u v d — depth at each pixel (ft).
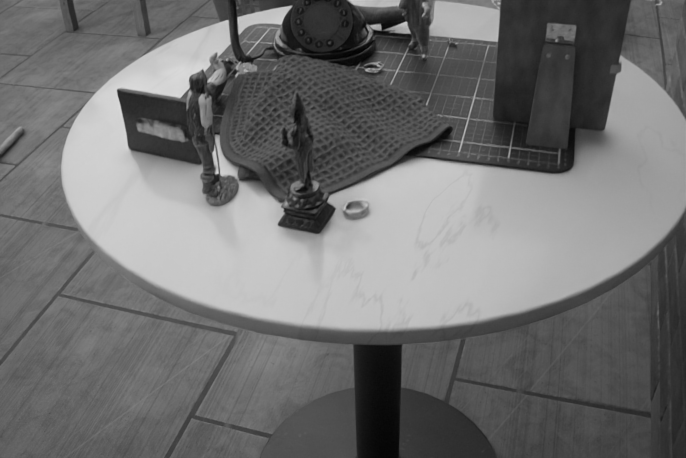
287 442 4.450
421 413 4.581
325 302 1.980
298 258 2.126
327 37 2.986
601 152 2.512
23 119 7.841
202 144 2.257
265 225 2.252
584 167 2.443
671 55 8.576
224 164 2.526
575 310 5.289
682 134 2.594
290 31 3.048
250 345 5.144
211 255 2.149
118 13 10.149
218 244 2.188
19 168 7.062
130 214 2.321
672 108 2.744
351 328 1.904
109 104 2.908
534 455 4.347
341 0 2.961
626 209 2.255
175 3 10.332
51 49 9.288
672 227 2.182
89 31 9.697
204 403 4.755
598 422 4.511
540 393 4.722
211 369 4.983
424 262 2.093
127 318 5.386
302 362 5.006
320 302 1.981
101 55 9.047
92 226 2.279
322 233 2.212
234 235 2.219
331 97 2.622
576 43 2.365
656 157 2.480
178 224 2.271
